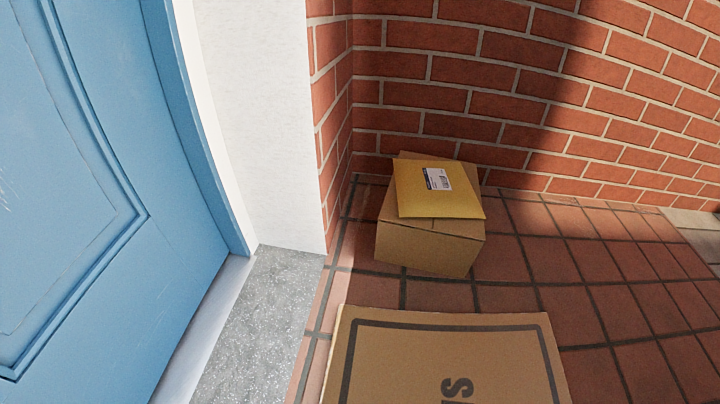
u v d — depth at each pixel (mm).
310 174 416
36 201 153
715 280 367
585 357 322
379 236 488
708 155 469
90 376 185
